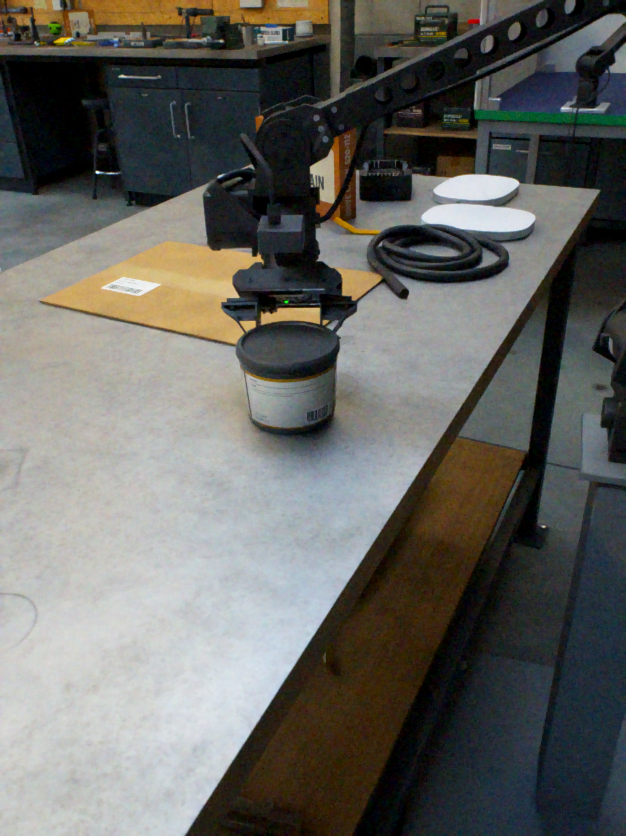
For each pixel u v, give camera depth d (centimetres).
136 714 48.5
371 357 91.1
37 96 495.6
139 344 96.5
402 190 148.9
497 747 139.8
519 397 252.5
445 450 78.5
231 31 389.3
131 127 442.5
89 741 47.0
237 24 451.1
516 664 156.0
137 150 448.4
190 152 432.5
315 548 61.7
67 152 528.5
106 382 87.9
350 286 110.1
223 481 70.2
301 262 79.4
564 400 249.8
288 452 74.0
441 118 422.5
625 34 244.6
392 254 118.6
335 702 120.3
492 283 110.3
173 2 480.3
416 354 91.4
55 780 44.8
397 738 114.9
